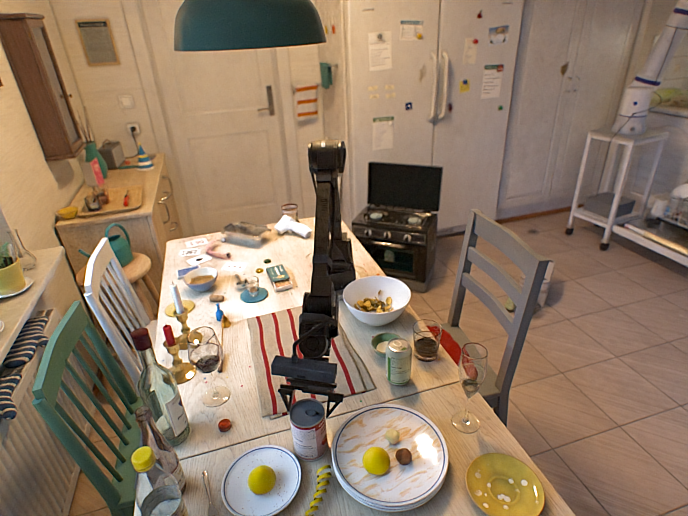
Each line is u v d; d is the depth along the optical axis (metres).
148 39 2.886
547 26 2.970
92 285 1.387
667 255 2.730
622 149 3.578
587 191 3.750
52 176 2.124
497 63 2.922
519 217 3.703
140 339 0.853
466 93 2.951
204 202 3.490
